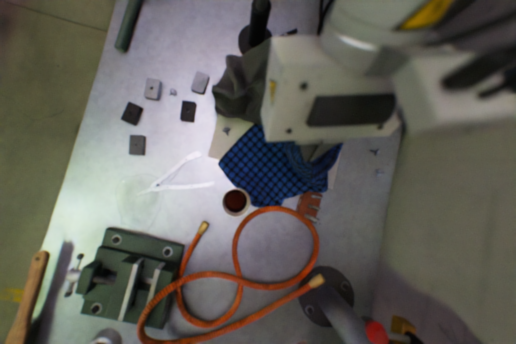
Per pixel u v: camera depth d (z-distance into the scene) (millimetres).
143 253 436
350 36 136
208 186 468
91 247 450
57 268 445
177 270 432
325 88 166
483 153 339
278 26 498
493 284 296
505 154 315
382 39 128
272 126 198
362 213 477
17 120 1340
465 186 351
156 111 474
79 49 1385
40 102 1353
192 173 468
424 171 427
